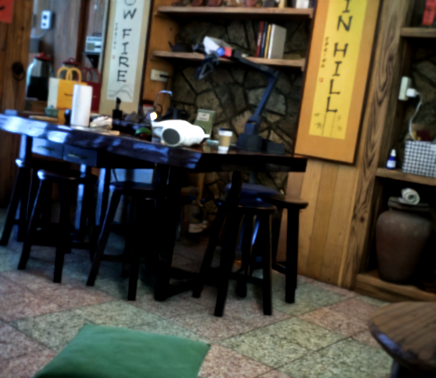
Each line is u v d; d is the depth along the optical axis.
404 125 3.662
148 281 3.228
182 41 4.645
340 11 3.550
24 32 4.443
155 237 3.355
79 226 3.764
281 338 2.653
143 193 2.861
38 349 2.214
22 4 4.391
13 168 4.591
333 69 3.590
